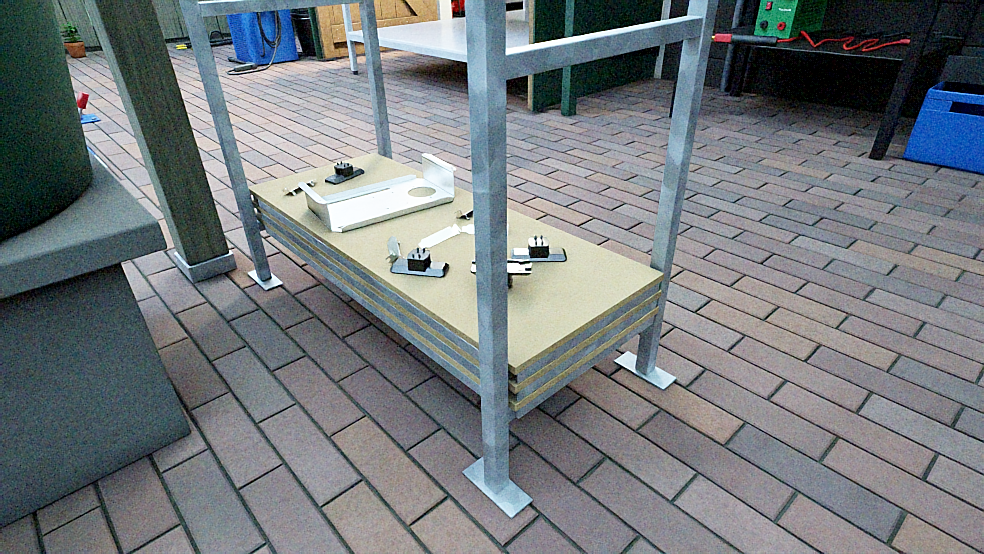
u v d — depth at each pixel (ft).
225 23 15.153
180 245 4.017
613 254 2.915
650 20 8.982
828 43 6.486
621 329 2.661
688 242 4.496
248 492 2.532
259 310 3.791
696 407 2.921
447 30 10.070
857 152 6.206
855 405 2.911
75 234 2.145
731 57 8.462
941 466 2.576
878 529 2.315
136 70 3.419
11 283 1.999
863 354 3.257
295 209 3.508
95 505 2.506
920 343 3.337
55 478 2.478
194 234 4.004
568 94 7.622
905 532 2.299
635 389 3.046
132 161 6.521
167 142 3.673
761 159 6.122
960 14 6.592
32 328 2.206
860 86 7.553
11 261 1.978
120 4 3.254
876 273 4.022
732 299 3.777
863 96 7.568
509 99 8.686
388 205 3.513
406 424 2.863
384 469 2.623
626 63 8.962
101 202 2.411
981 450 2.652
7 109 2.003
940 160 5.723
